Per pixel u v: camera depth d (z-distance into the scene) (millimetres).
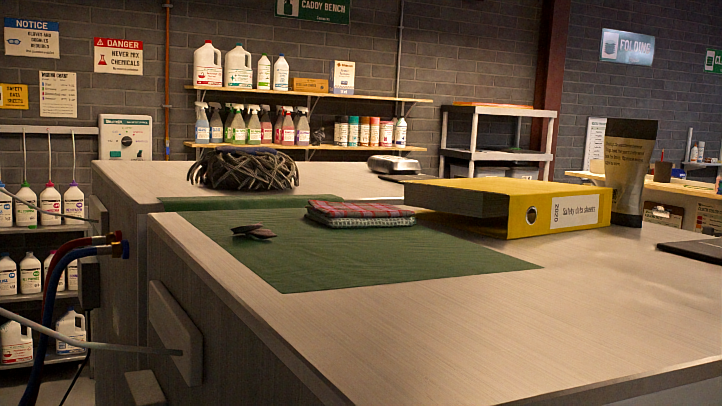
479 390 503
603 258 998
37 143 4031
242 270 817
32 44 3924
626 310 733
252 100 4632
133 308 1350
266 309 670
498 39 5559
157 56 4280
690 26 6671
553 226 1175
